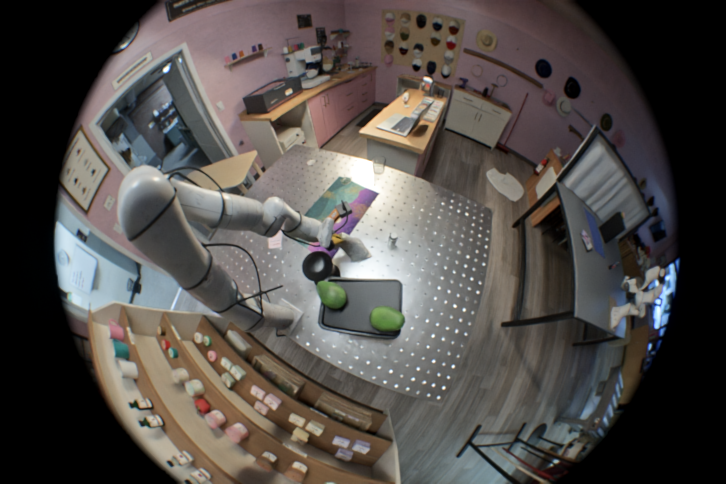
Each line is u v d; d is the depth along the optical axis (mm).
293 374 994
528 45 775
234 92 1184
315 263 599
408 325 663
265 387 687
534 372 931
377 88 2805
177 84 680
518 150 2387
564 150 1669
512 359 1073
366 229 876
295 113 1848
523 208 1910
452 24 1125
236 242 849
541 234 1710
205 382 397
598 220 795
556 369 847
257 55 1088
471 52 1422
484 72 1638
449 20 1115
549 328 1135
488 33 1009
